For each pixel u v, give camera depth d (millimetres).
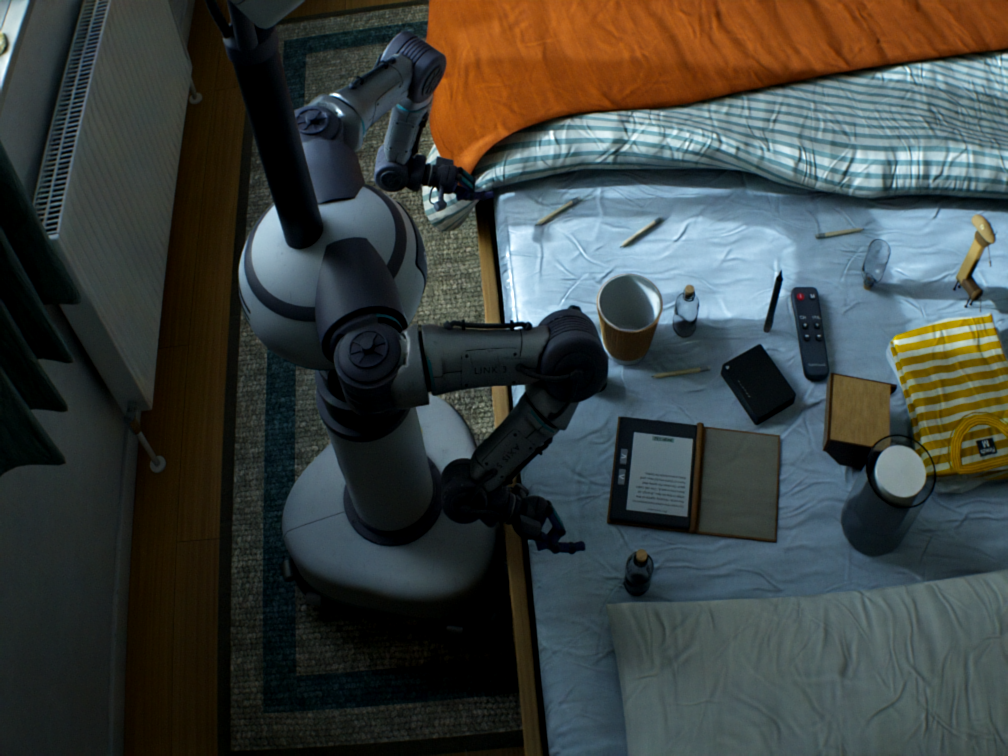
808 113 1860
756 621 1365
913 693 1270
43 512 1783
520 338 1271
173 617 2122
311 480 1963
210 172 2722
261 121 1134
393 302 1289
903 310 1719
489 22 2003
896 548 1513
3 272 1312
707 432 1627
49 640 1733
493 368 1269
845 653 1310
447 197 1957
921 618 1345
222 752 1974
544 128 1844
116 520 2162
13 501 1660
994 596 1362
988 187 1766
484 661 2042
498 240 1887
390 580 1859
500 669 2032
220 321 2482
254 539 2196
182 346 2454
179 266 2573
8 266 1293
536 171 1858
